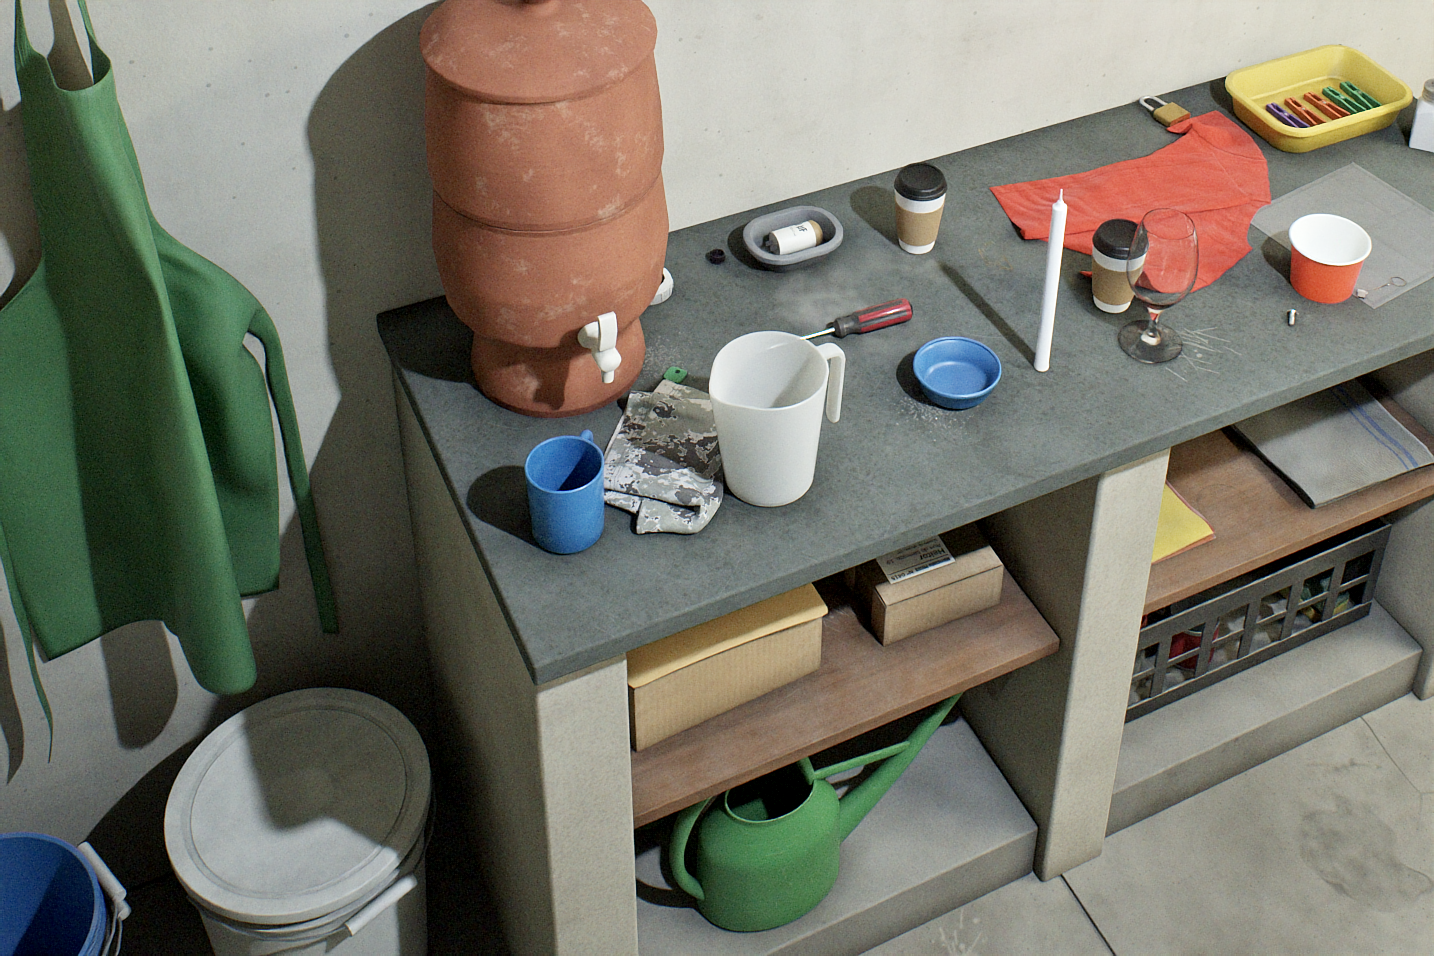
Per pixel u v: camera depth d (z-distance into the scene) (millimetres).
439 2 1999
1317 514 2443
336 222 2073
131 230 1781
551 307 1893
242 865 2092
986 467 1966
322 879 2080
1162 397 2068
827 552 1856
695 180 2291
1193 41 2599
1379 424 2565
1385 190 2425
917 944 2385
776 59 2258
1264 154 2491
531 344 1927
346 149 2033
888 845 2397
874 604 2232
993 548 2376
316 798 2170
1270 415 2579
